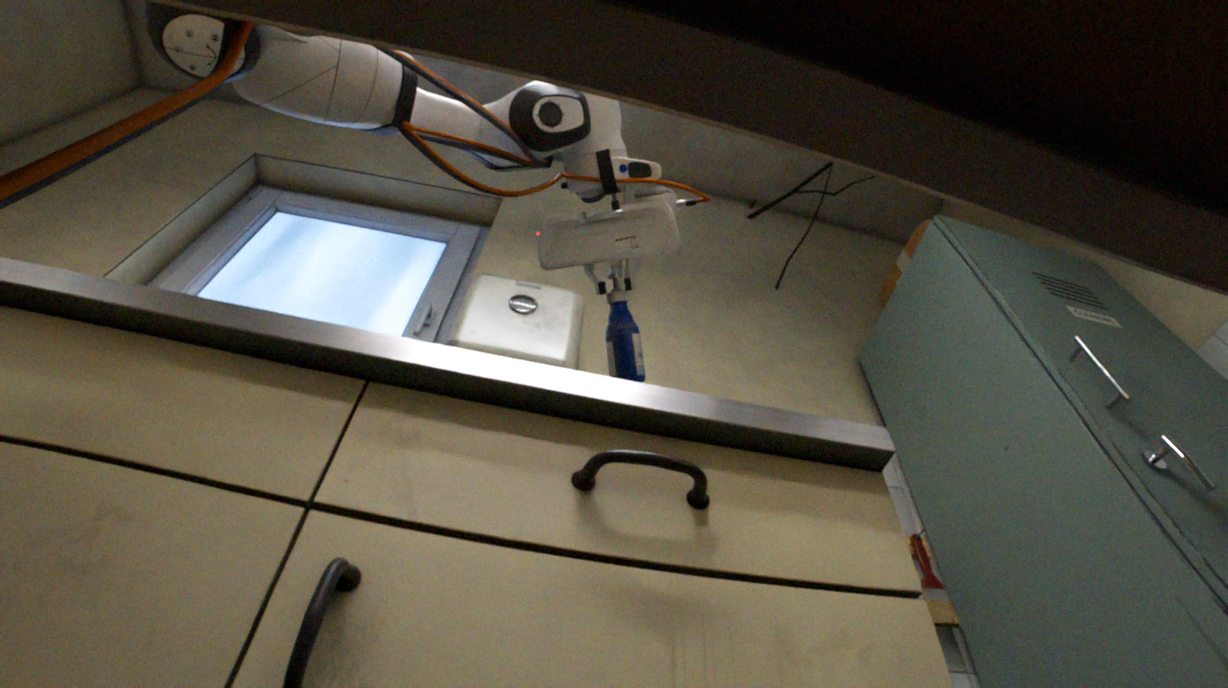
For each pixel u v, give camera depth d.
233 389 0.511
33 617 0.336
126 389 0.481
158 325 0.531
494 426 0.550
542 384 0.564
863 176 2.457
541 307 1.349
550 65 0.202
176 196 1.721
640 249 0.873
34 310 0.525
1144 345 1.214
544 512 0.492
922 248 1.551
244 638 0.360
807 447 0.597
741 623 0.450
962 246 1.382
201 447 0.458
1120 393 0.941
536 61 0.202
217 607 0.369
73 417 0.447
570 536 0.480
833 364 1.779
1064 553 0.930
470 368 0.559
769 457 0.595
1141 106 0.227
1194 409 1.040
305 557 0.413
